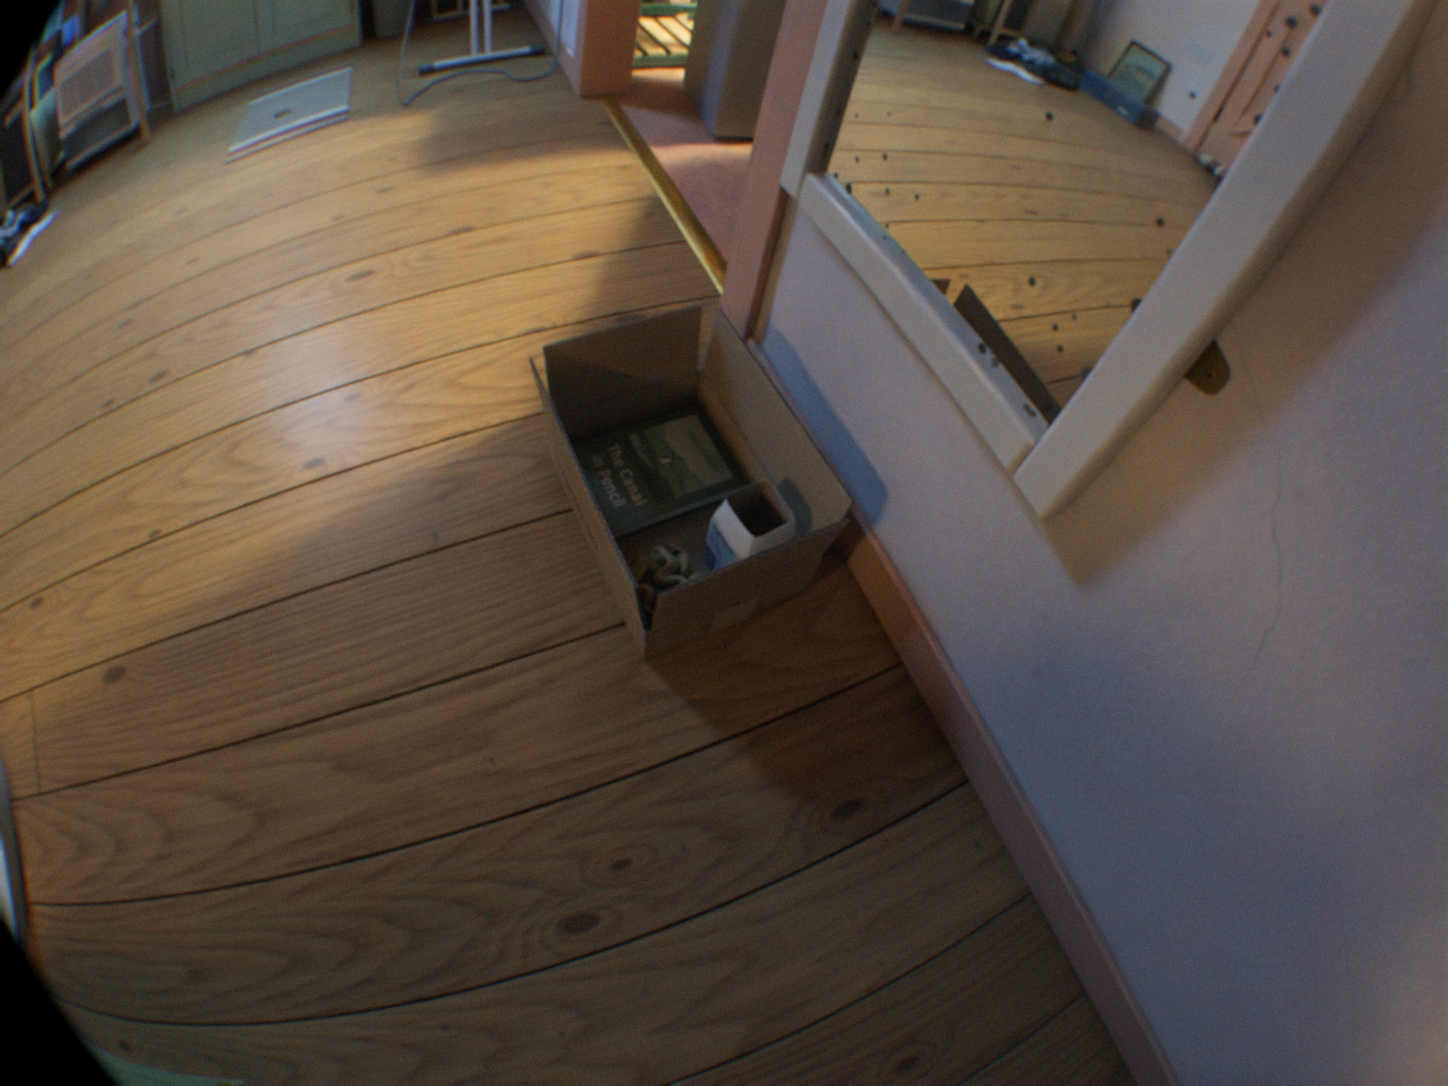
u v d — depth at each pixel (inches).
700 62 48.48
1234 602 13.24
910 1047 18.61
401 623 23.51
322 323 30.64
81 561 18.74
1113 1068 18.43
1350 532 10.08
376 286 33.01
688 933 19.92
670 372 29.23
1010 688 22.16
